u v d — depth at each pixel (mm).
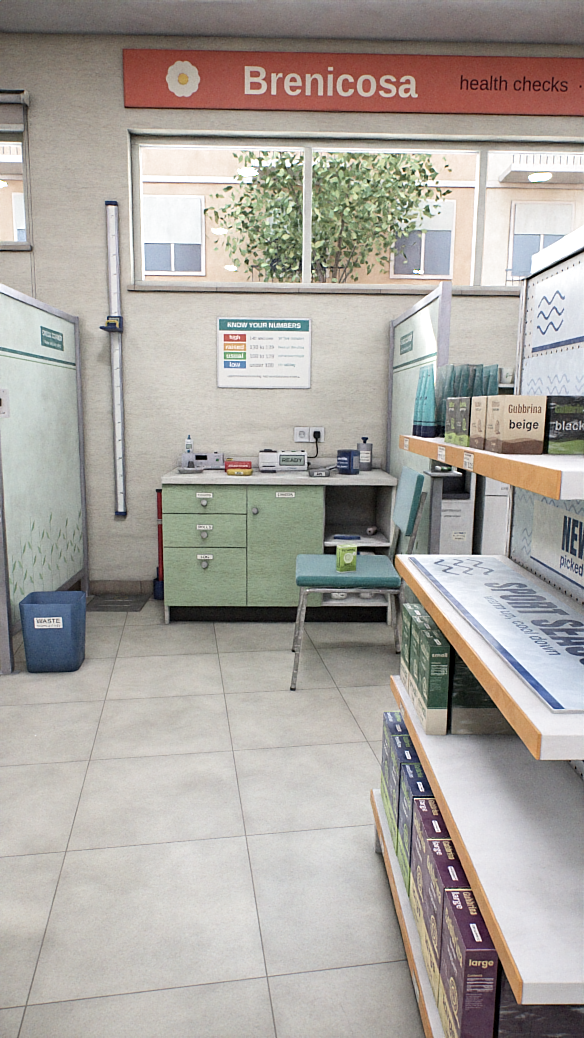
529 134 3651
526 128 3646
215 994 1291
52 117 3596
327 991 1301
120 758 2153
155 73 3556
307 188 3761
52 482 3367
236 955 1384
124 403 3846
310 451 3909
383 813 1602
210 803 1914
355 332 3804
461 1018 943
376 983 1320
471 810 1100
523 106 3613
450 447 1098
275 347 3802
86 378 3820
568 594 1266
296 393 3854
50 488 3338
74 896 1545
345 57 3559
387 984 1318
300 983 1318
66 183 3651
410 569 1458
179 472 3496
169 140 3708
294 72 3566
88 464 3899
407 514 2625
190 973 1339
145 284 3829
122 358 3805
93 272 3728
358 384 3852
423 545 2956
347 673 2864
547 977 778
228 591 3449
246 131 3632
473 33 3489
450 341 3822
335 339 3809
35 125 3601
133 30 3494
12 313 2845
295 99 3588
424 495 2572
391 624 3522
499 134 3649
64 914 1490
